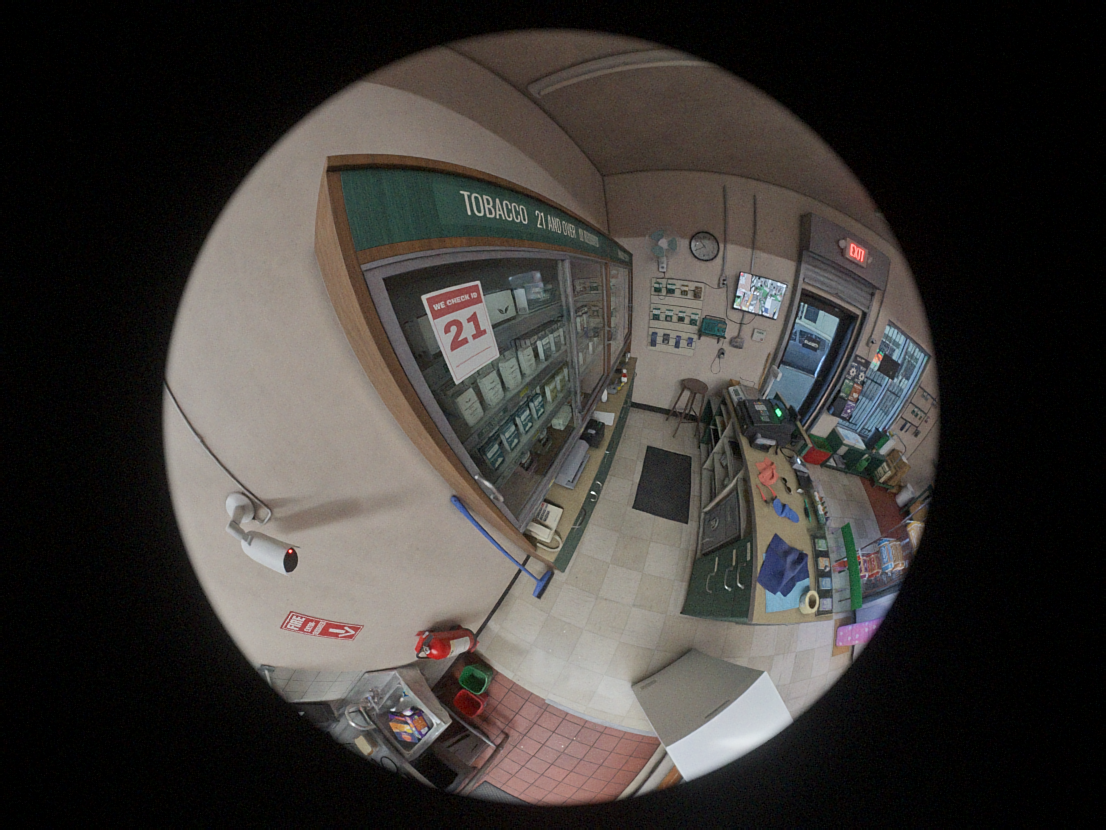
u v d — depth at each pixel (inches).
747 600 15.20
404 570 17.93
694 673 13.86
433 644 16.97
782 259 28.13
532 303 20.79
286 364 6.23
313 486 9.03
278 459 6.15
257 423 4.44
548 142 17.39
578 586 48.67
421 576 20.51
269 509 4.71
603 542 59.27
